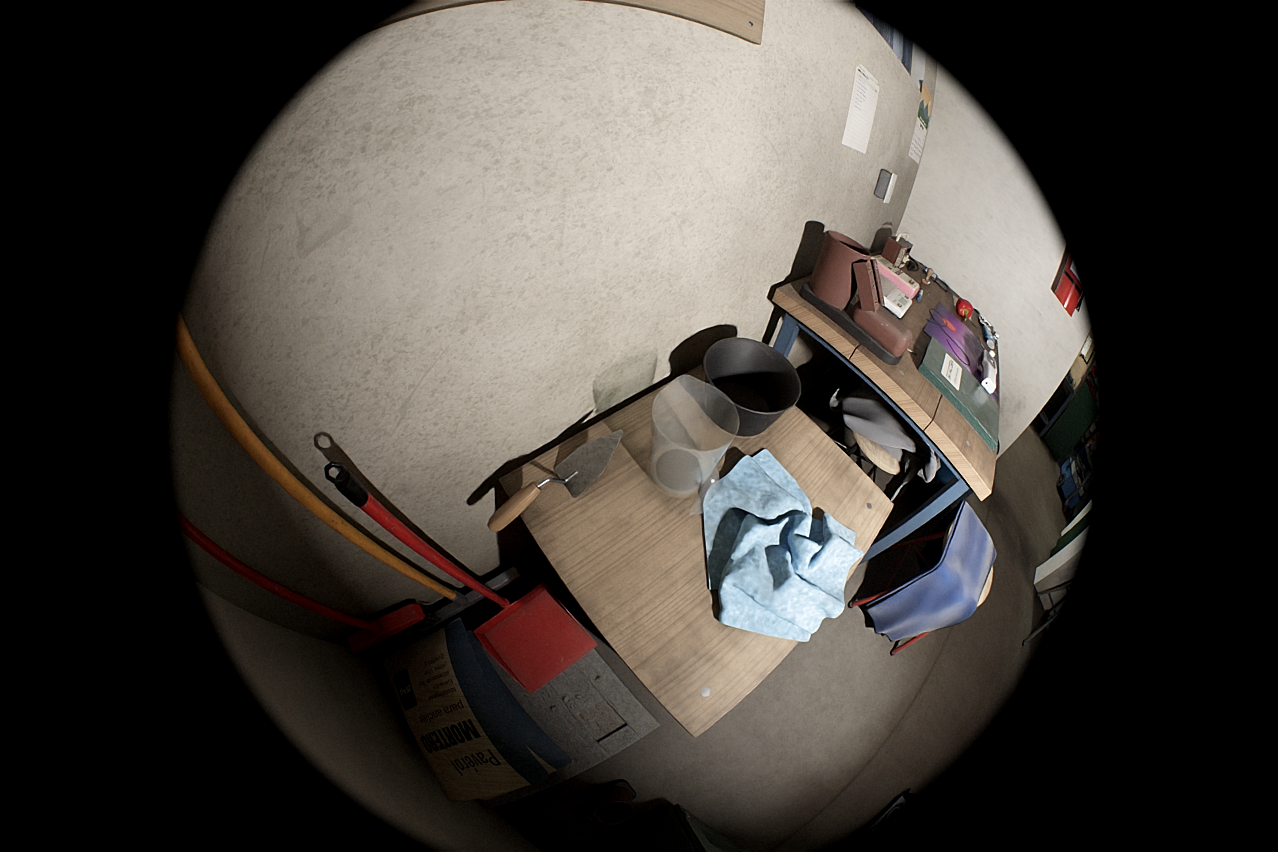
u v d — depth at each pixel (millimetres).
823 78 334
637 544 506
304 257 177
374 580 519
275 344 196
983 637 761
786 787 577
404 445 402
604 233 392
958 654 756
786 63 288
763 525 490
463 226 277
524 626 854
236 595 233
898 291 783
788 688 823
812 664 867
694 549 505
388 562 438
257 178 84
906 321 737
